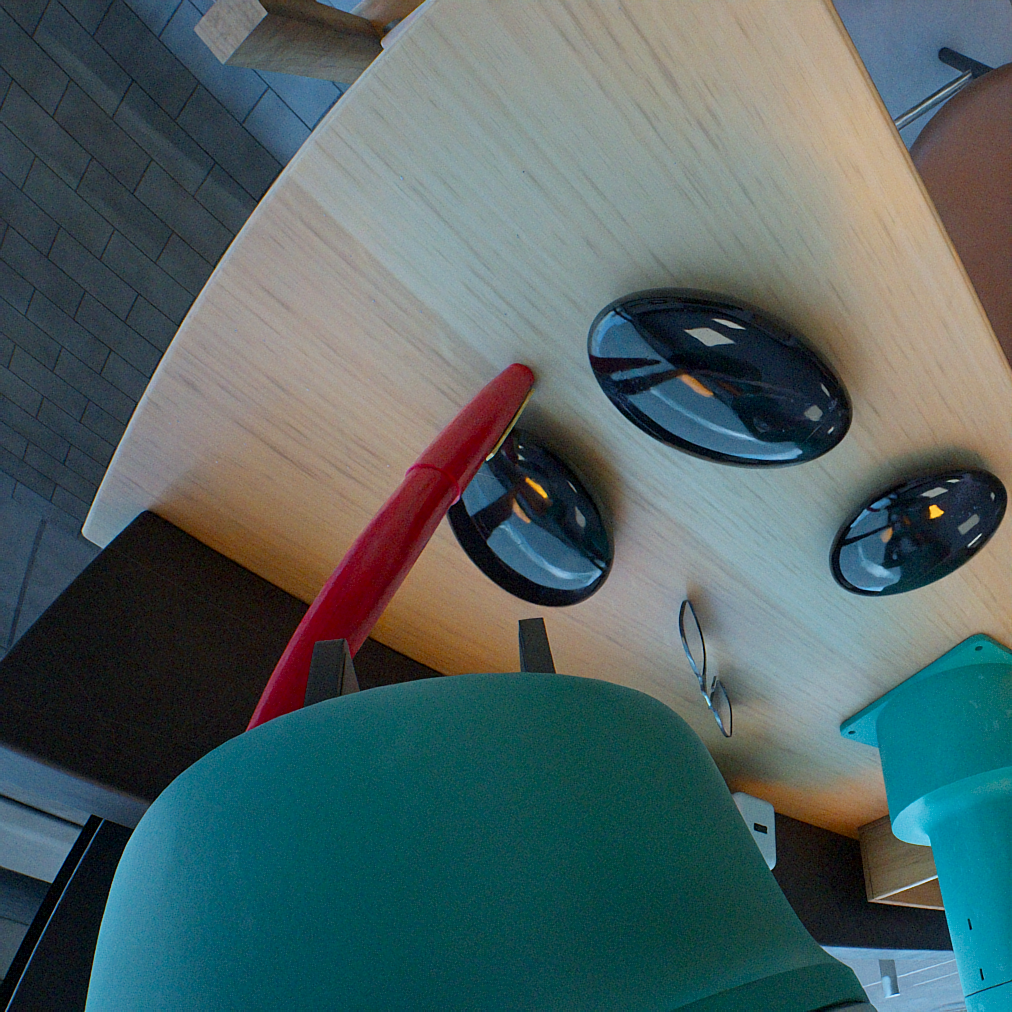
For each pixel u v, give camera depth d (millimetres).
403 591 208
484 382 163
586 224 142
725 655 288
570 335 162
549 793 51
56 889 108
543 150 126
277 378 138
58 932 98
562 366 168
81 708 107
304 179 108
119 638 124
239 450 147
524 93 115
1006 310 500
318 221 116
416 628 223
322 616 82
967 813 296
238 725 153
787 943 53
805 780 412
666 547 230
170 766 126
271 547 175
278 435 149
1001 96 378
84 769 102
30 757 89
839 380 180
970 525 229
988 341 201
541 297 151
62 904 102
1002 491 230
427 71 104
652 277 157
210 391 131
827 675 322
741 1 115
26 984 82
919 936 534
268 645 174
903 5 816
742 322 155
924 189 161
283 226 113
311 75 220
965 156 402
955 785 293
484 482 162
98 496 134
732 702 319
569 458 190
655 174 138
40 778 95
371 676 211
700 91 127
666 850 54
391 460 170
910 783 303
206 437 139
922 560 233
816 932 405
